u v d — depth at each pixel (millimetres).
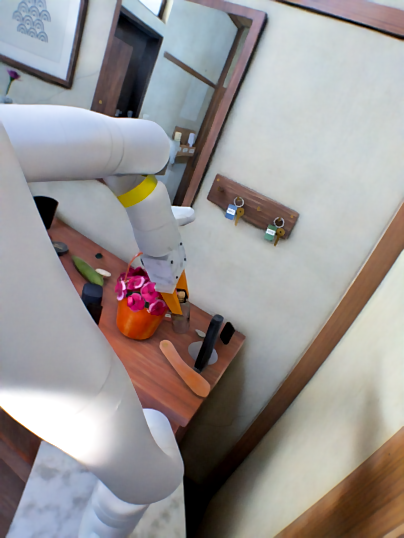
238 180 827
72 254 966
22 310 152
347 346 722
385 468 292
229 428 1085
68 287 193
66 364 186
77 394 198
